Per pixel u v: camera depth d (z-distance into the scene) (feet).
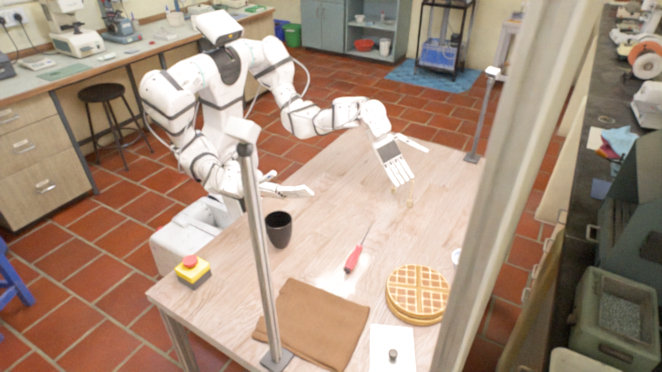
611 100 6.612
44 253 7.501
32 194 7.715
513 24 12.235
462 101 12.828
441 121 11.724
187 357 4.279
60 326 6.242
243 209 5.578
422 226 4.377
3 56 7.343
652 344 2.735
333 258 4.000
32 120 7.332
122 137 10.394
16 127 7.147
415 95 13.226
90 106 9.985
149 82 4.008
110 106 9.732
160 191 9.028
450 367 1.763
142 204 8.657
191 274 3.612
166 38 9.384
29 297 6.489
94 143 9.619
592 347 2.883
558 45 0.928
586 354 2.943
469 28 14.012
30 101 7.214
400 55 15.574
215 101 4.575
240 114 4.981
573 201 4.486
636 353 2.721
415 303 3.408
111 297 6.679
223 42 4.234
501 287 6.809
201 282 3.718
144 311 6.457
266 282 2.532
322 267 3.904
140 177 9.475
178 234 6.096
